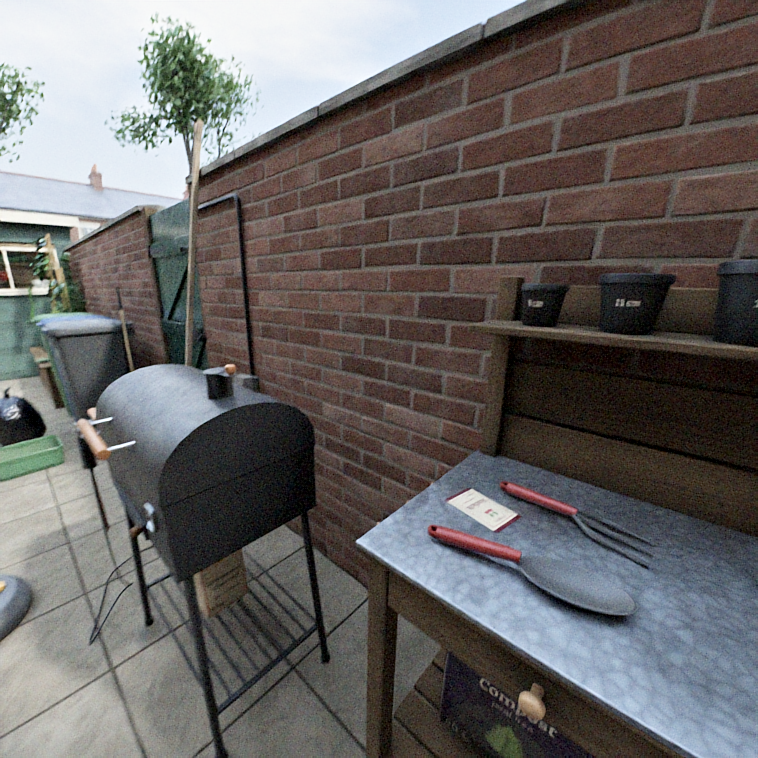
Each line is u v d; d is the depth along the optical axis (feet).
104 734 3.149
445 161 2.875
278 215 4.543
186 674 3.740
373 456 4.280
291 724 3.315
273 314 5.086
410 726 2.749
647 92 1.956
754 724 1.060
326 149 3.729
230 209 5.314
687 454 2.204
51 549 5.504
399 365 3.685
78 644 4.002
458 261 2.991
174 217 6.975
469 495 2.389
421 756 2.554
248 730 3.251
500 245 2.725
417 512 2.216
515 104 2.437
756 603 1.518
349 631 4.299
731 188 1.810
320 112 3.566
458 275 3.022
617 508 2.253
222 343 6.468
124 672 3.724
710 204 1.882
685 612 1.491
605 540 1.893
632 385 2.237
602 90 2.092
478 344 3.036
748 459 1.917
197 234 6.246
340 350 4.264
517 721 2.247
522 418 2.791
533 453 2.788
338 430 4.636
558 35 2.175
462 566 1.777
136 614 4.437
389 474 4.149
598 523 2.106
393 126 3.137
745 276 1.509
